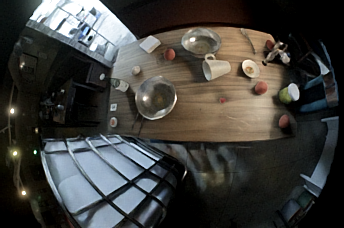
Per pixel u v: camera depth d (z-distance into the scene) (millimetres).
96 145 744
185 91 491
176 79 511
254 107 382
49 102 900
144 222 307
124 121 588
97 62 1423
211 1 422
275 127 332
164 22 725
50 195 1271
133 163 753
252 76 379
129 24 709
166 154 1221
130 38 1662
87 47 1194
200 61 479
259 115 370
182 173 1041
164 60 542
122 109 601
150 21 704
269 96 354
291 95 230
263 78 368
